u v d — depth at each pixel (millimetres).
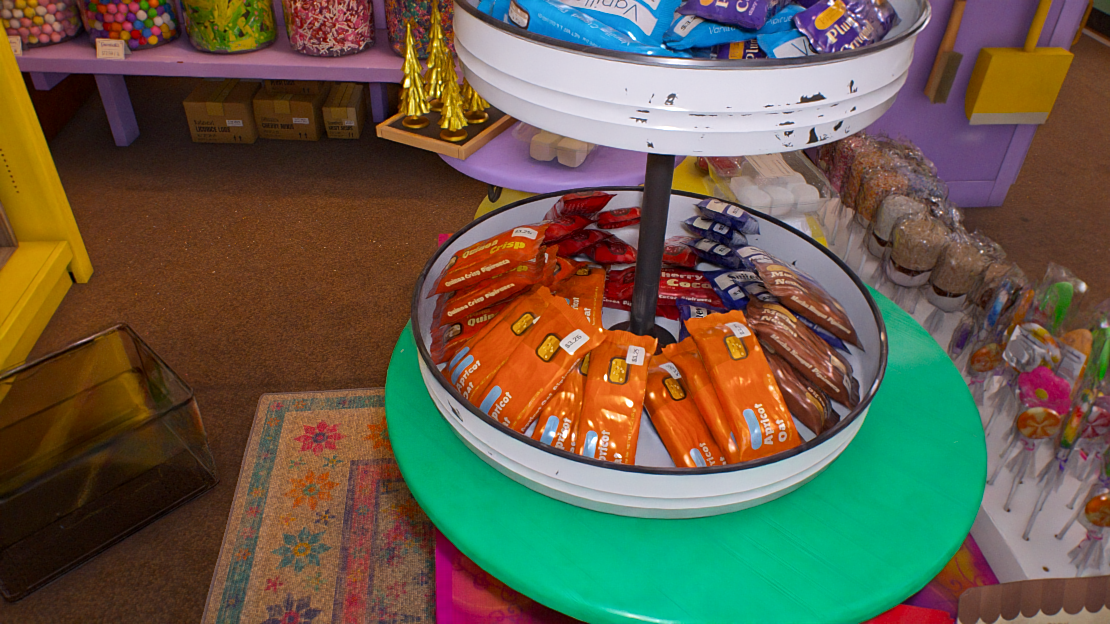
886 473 619
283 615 1272
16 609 1278
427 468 614
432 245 2135
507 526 573
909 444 643
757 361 594
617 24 474
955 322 1114
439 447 631
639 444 634
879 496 601
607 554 556
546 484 579
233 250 2099
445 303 708
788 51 465
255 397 1668
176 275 2005
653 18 485
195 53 2099
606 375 590
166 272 2015
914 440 647
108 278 1990
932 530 577
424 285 716
